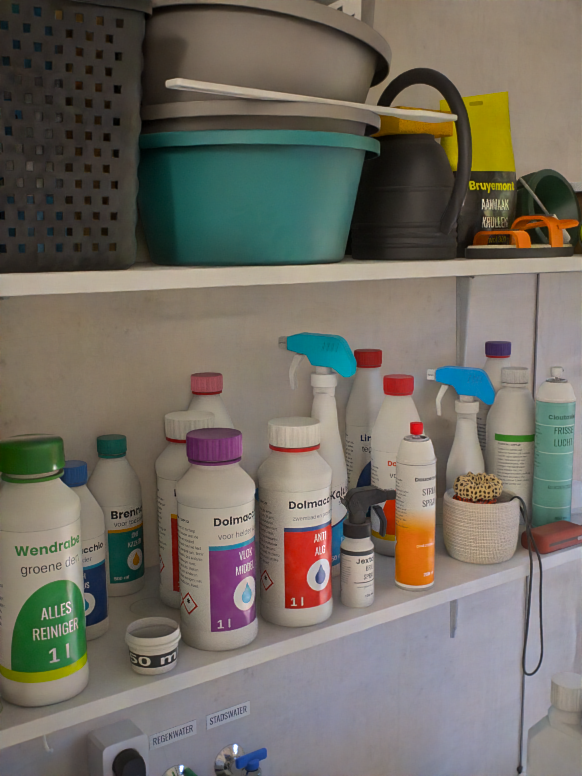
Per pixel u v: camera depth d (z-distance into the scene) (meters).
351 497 1.072
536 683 1.776
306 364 1.347
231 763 1.342
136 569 1.135
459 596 1.162
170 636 0.924
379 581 1.174
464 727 1.668
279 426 1.012
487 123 1.230
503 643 1.701
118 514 1.110
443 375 1.350
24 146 0.786
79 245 0.858
